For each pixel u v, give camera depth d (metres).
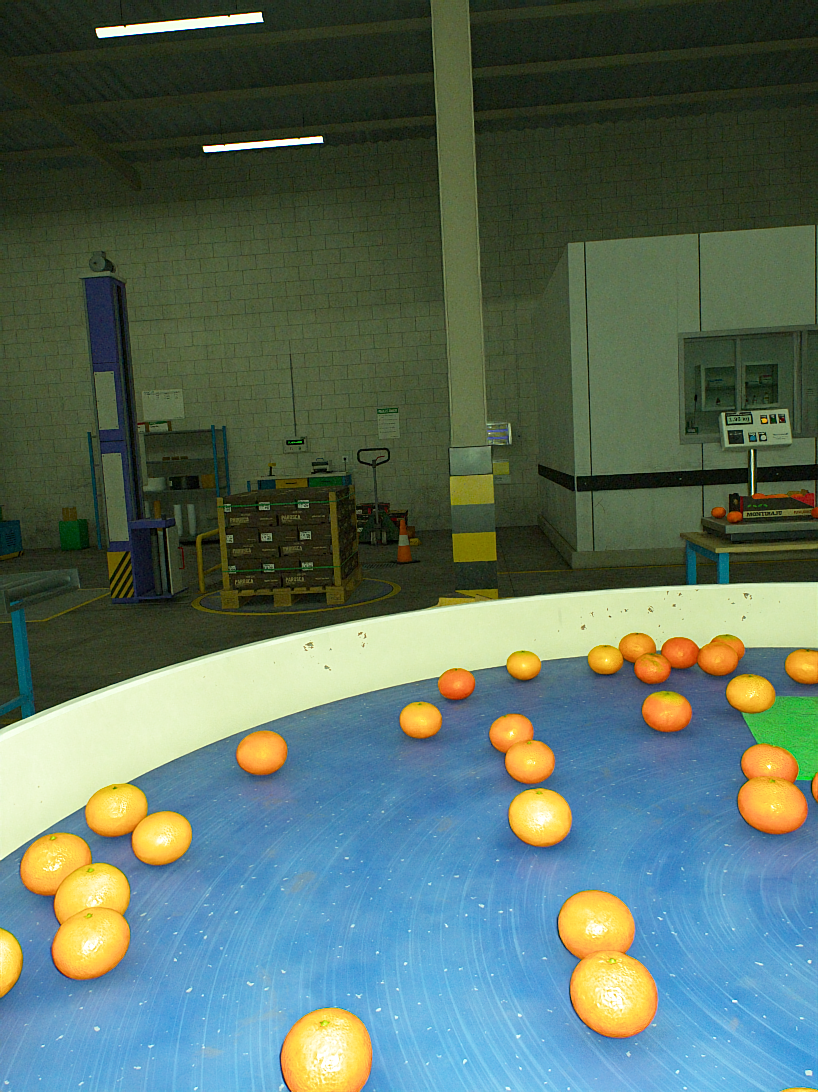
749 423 3.962
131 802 1.002
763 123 11.484
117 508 7.405
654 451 7.947
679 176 11.643
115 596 7.502
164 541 7.433
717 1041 0.622
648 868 0.873
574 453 8.006
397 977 0.717
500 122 11.478
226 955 0.762
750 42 9.613
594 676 1.576
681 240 7.714
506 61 9.756
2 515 11.712
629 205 11.737
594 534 8.078
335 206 12.043
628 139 11.639
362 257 12.095
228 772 1.200
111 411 7.310
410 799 1.075
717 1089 0.576
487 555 6.072
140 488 7.648
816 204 11.549
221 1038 0.654
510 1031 0.644
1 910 0.860
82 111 10.176
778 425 3.952
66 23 8.484
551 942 0.754
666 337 7.821
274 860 0.934
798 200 11.561
